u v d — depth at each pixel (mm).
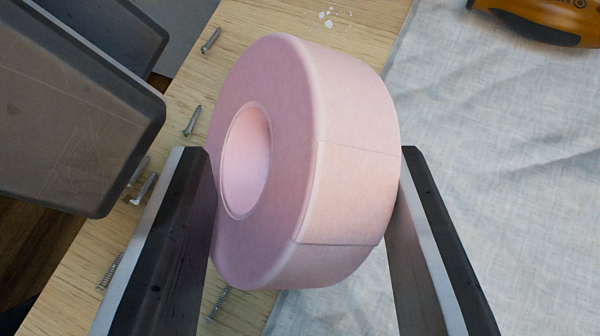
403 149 104
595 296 229
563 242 240
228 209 116
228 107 124
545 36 269
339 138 85
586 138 260
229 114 123
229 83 126
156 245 77
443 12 304
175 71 1182
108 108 53
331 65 93
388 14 309
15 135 52
